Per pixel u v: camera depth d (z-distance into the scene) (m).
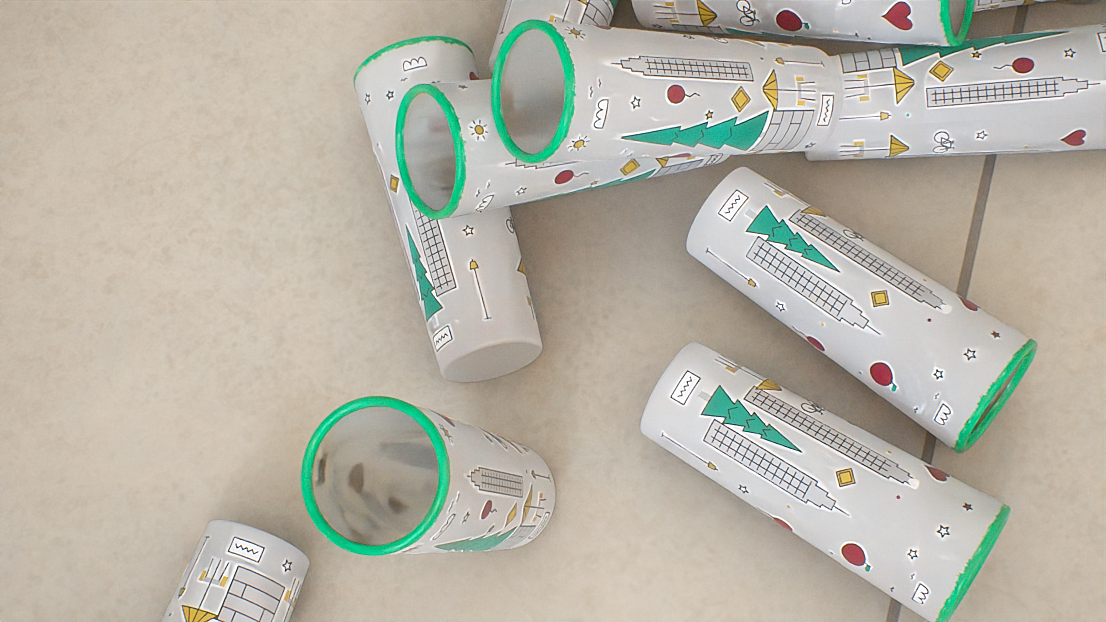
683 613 0.427
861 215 0.461
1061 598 0.423
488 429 0.446
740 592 0.428
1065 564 0.426
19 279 0.469
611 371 0.450
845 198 0.463
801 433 0.413
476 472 0.374
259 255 0.467
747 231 0.434
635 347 0.452
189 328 0.461
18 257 0.471
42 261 0.470
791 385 0.446
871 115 0.446
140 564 0.439
